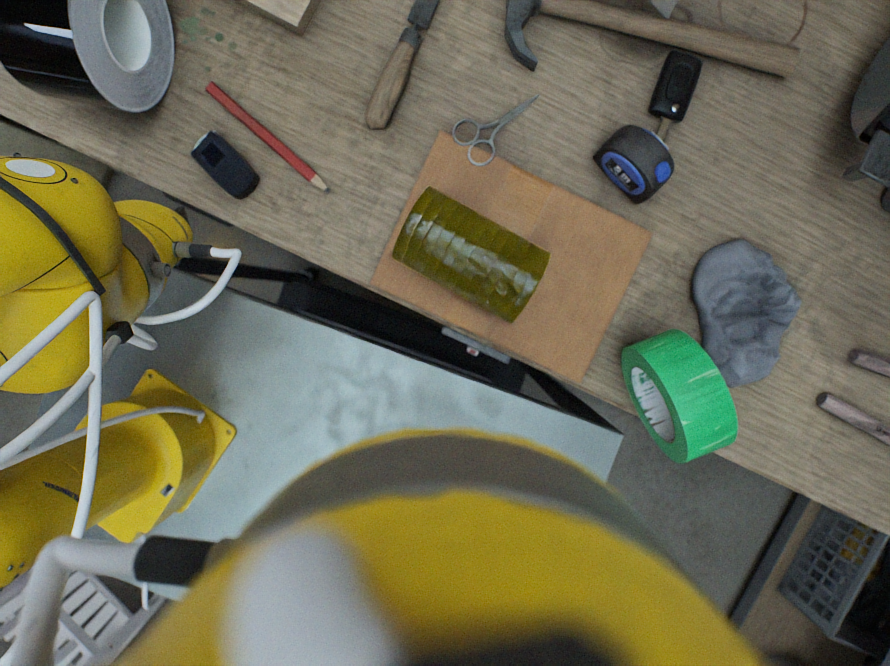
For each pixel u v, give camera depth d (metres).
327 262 0.503
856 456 0.509
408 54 0.469
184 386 0.545
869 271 0.496
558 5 0.464
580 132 0.491
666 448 0.455
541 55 0.487
